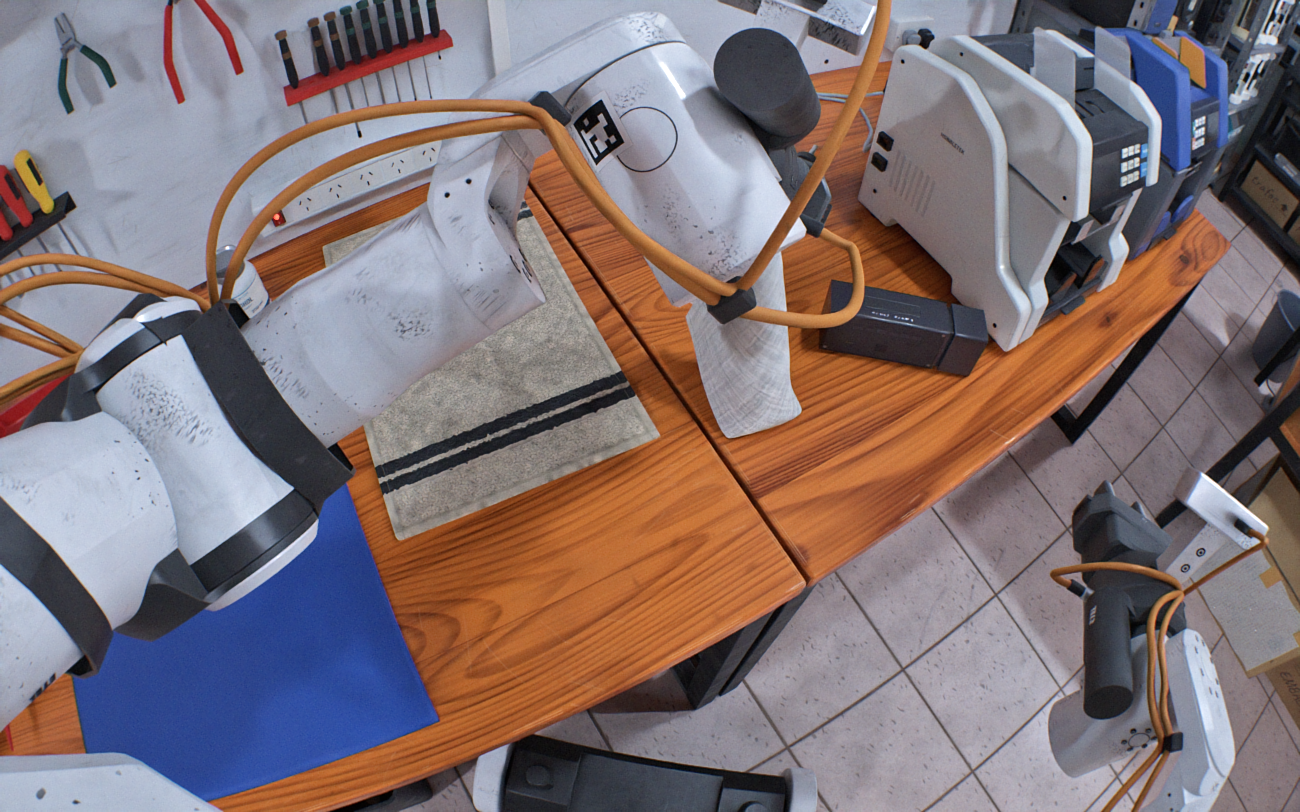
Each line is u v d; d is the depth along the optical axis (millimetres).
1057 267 825
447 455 686
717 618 596
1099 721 320
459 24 782
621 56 249
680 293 270
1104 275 814
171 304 241
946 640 1306
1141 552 399
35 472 155
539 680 558
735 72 236
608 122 256
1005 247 718
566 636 584
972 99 650
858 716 1219
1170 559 366
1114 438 1603
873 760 1159
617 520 653
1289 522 1047
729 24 991
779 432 712
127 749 461
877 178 861
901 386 748
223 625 561
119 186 653
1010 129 648
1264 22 1421
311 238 889
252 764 480
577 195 931
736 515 657
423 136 230
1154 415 1650
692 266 243
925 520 1479
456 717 533
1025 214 680
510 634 583
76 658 155
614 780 990
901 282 845
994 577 1387
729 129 258
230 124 702
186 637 547
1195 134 731
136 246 729
